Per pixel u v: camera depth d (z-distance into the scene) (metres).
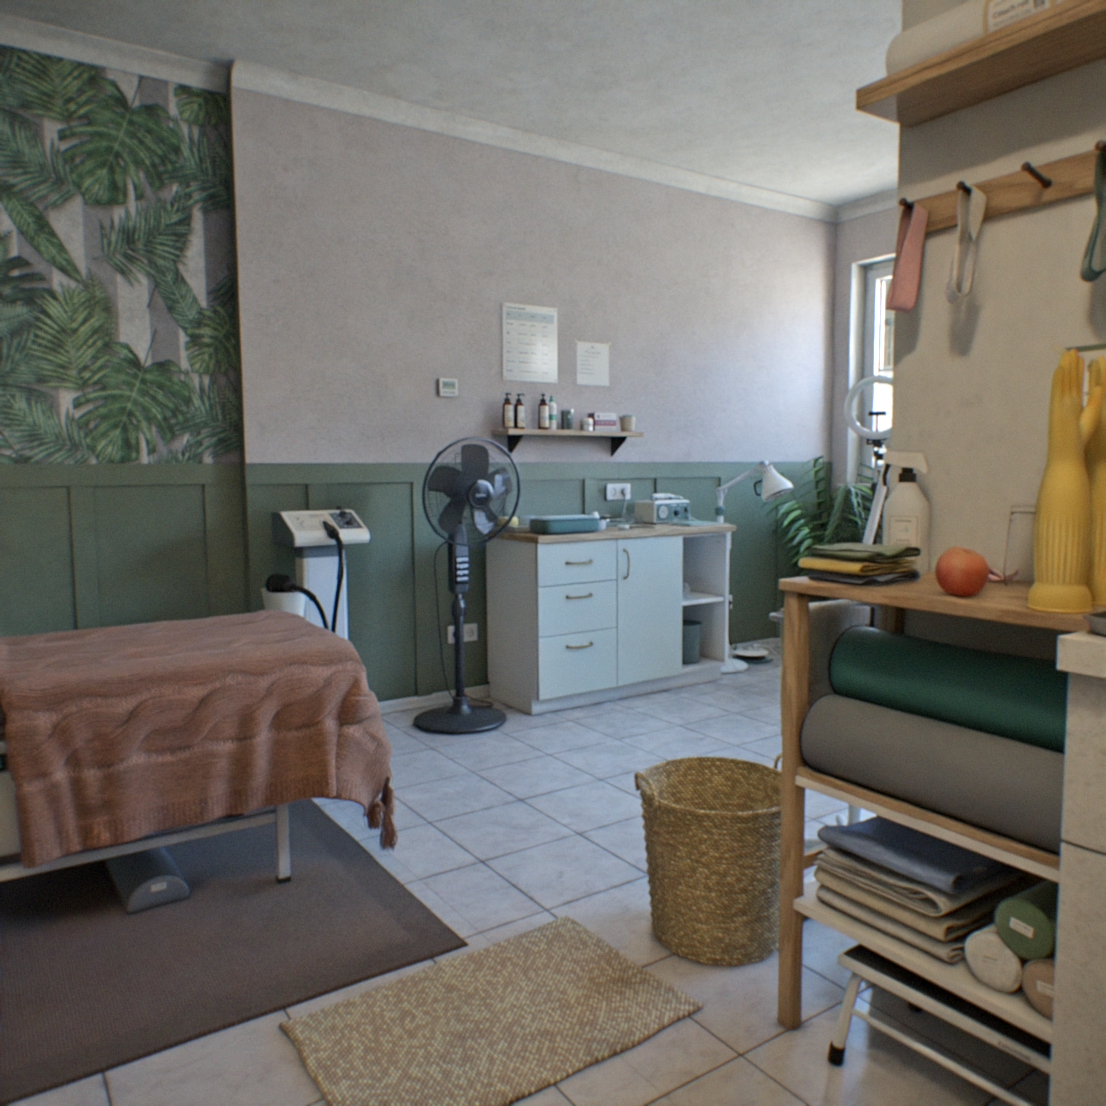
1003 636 1.661
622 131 4.120
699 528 4.288
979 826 1.393
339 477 3.775
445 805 2.877
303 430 3.685
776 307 5.194
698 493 4.952
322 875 2.371
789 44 3.281
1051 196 1.530
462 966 1.929
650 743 3.508
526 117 3.947
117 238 3.326
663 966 1.941
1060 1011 1.030
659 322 4.709
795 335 5.301
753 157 4.479
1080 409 1.273
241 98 3.457
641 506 4.565
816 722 1.627
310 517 3.503
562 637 3.903
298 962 1.953
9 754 1.909
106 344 3.330
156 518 3.470
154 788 2.073
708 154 4.431
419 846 2.566
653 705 4.067
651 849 2.014
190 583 3.558
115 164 3.305
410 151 3.861
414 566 4.003
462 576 3.745
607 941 2.045
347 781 2.280
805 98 3.764
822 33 3.200
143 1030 1.722
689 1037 1.699
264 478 3.599
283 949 2.006
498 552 4.076
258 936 2.062
